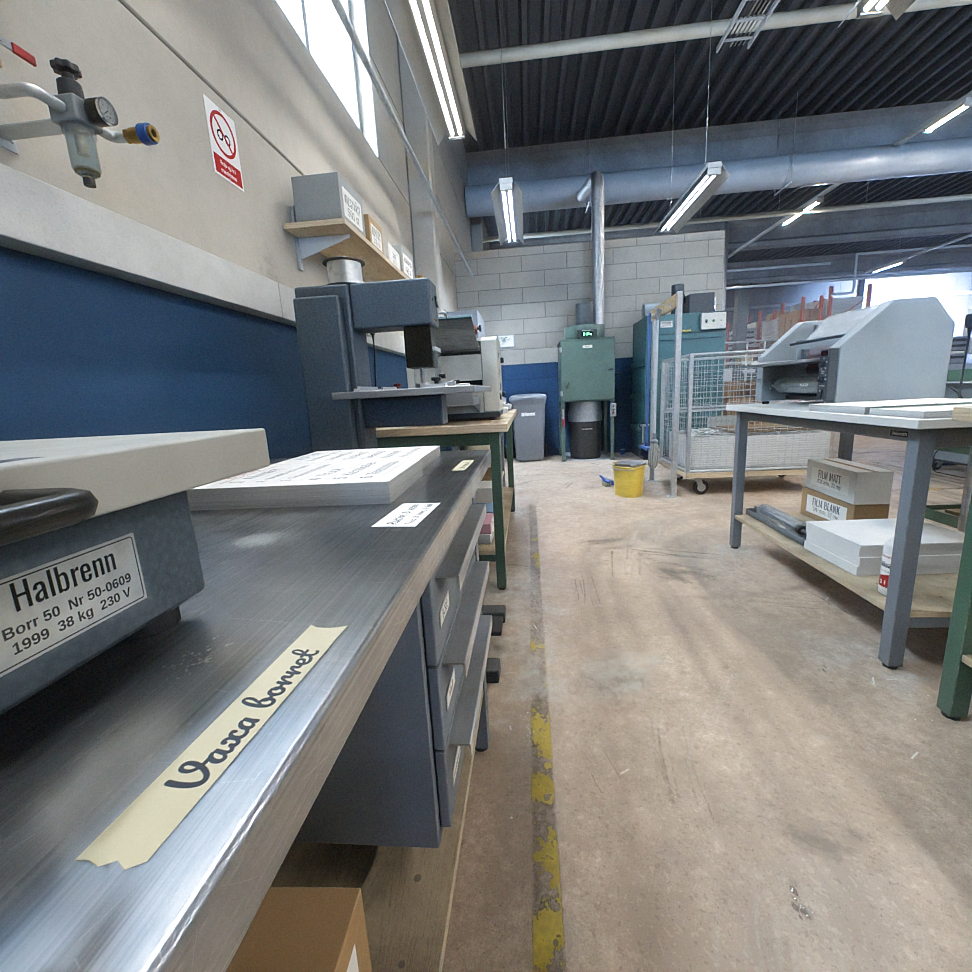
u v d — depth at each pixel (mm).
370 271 2452
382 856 759
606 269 6092
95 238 945
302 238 1901
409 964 612
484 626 1037
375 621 291
